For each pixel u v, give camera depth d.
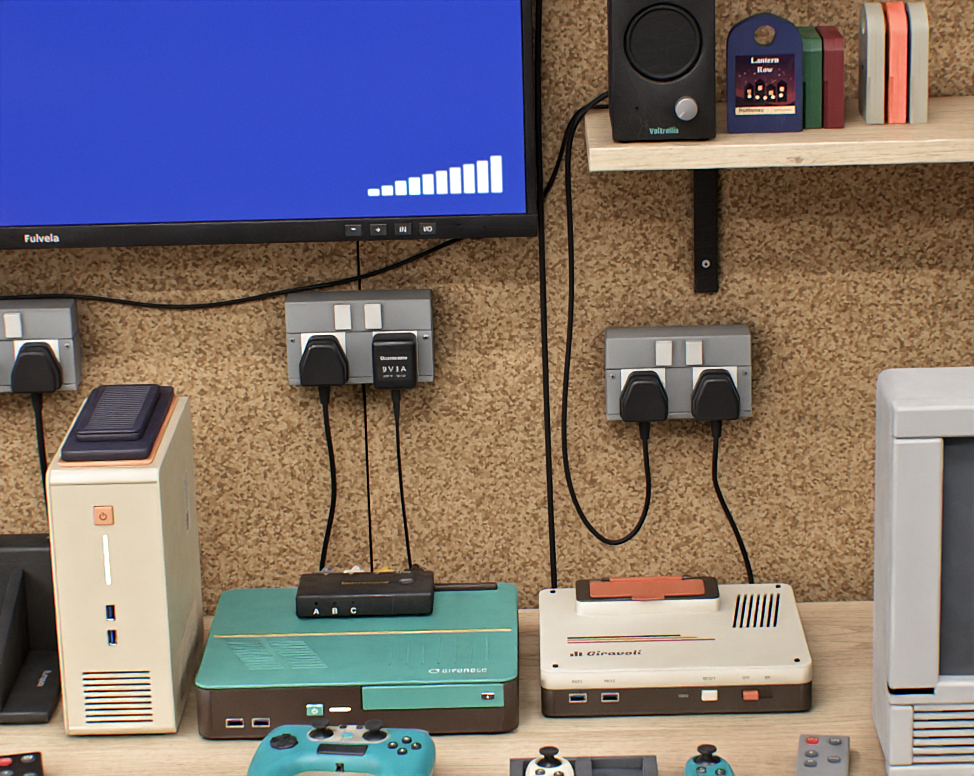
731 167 2.471
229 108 2.575
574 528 2.792
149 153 2.587
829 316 2.728
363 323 2.688
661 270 2.715
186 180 2.594
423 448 2.768
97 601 2.439
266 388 2.751
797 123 2.509
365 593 2.592
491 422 2.760
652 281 2.718
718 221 2.700
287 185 2.595
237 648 2.539
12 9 2.549
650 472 2.775
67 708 2.469
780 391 2.750
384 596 2.590
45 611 2.648
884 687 2.344
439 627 2.574
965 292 2.720
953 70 2.657
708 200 2.687
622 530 2.792
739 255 2.710
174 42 2.557
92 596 2.437
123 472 2.409
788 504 2.784
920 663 2.301
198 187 2.596
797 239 2.705
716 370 2.692
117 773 2.409
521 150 2.585
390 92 2.570
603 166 2.471
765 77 2.497
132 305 2.726
